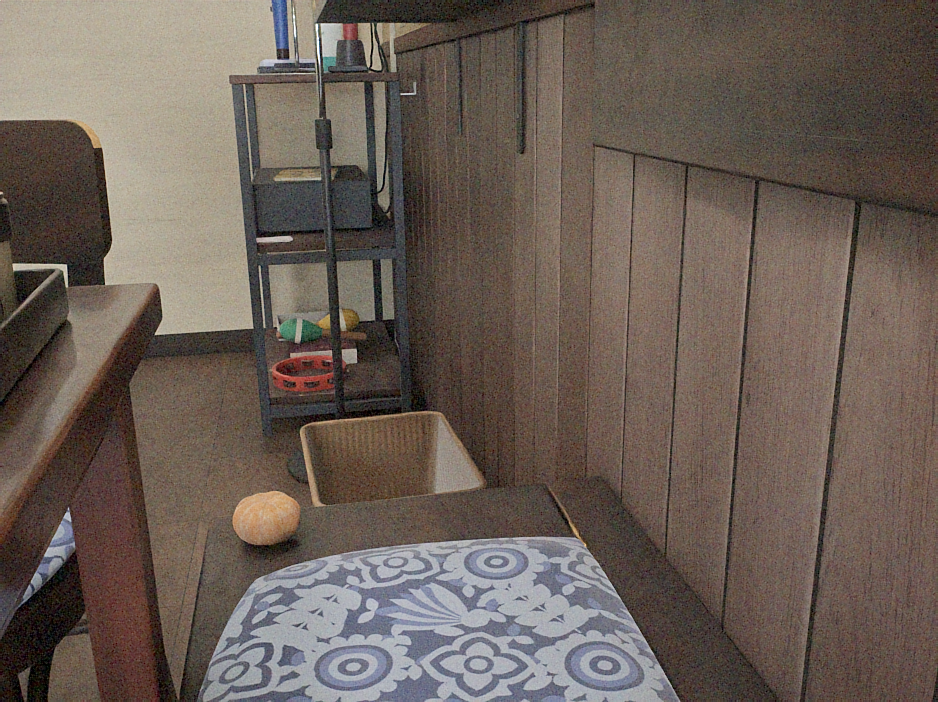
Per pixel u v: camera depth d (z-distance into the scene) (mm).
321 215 2169
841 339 499
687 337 697
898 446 455
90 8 2485
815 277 517
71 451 361
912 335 439
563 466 1067
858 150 436
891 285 452
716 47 572
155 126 2605
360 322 2891
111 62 2534
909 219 435
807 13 470
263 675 569
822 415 520
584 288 940
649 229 756
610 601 656
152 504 1817
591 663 575
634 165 783
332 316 1888
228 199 2703
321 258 2063
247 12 2566
